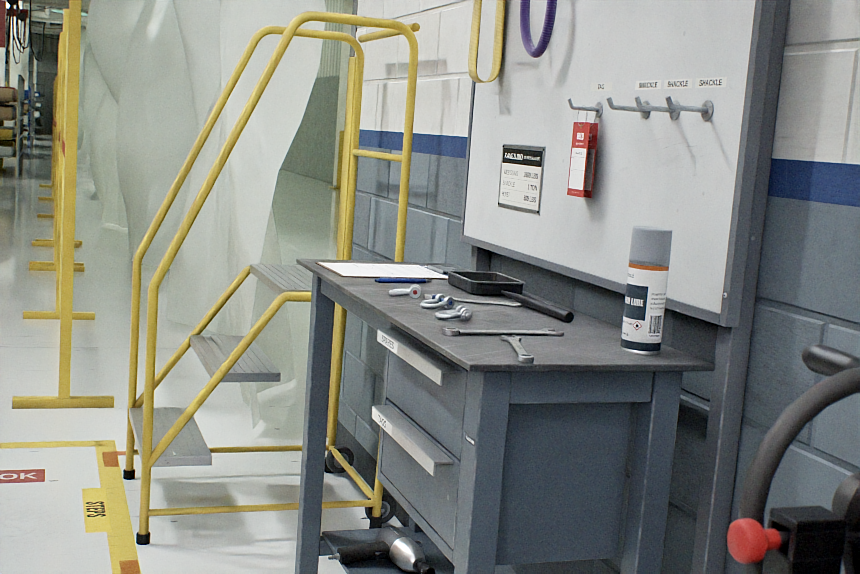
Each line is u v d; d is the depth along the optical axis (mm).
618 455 1804
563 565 2395
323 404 2707
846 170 1578
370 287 2302
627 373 1731
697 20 1832
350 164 3794
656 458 1767
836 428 1585
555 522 1784
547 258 2356
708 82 1796
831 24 1617
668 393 1756
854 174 1563
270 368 3277
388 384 2100
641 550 1785
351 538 2769
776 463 921
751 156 1697
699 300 1806
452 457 1766
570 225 2257
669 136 1906
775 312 1724
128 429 3678
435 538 1831
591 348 1792
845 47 1593
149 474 3127
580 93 2229
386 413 2029
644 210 1979
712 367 1734
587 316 2128
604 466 1798
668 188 1905
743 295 1756
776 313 1721
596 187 2154
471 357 1644
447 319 1958
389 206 3675
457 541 1721
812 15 1658
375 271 2544
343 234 4209
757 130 1694
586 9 2213
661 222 1924
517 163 2514
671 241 1769
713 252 1772
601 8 2153
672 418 1765
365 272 2512
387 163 3709
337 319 4263
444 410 1806
